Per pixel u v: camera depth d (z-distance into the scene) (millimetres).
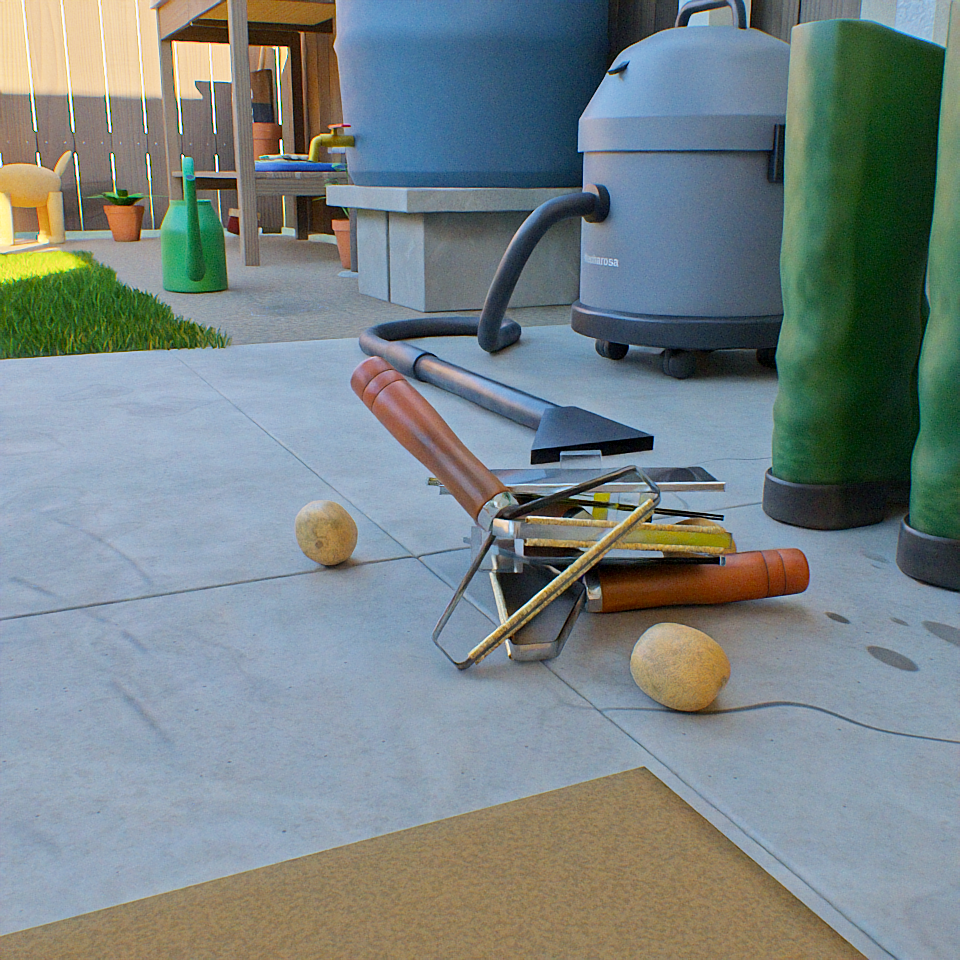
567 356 1652
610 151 1429
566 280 2272
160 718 555
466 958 379
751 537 835
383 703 572
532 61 2035
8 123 4267
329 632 660
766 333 1418
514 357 1641
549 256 2242
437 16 1996
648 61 1396
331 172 3251
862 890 424
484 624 672
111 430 1171
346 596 716
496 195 2099
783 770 509
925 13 1584
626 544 637
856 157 773
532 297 2248
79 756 519
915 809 478
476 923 396
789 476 853
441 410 1275
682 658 550
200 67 4519
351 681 596
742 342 1412
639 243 1420
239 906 405
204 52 4511
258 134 3727
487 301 1517
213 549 804
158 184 4559
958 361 694
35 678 599
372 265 2393
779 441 856
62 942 386
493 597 715
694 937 389
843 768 511
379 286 2367
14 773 504
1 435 1147
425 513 890
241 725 549
